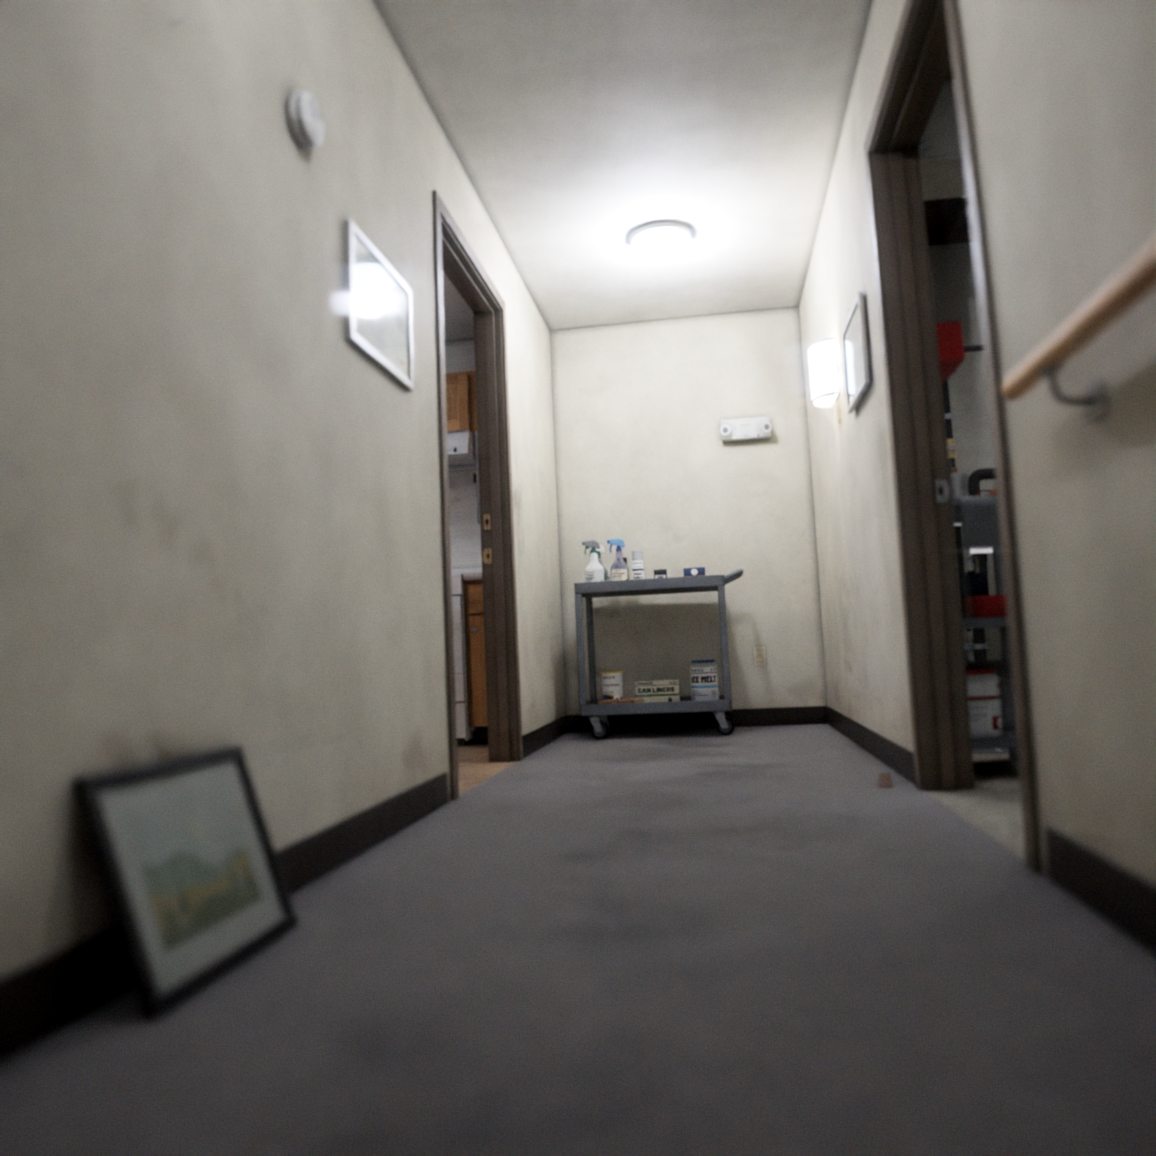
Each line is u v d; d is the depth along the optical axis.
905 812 2.339
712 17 2.702
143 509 1.389
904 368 2.762
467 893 1.746
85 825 1.214
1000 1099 0.862
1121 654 1.297
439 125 3.201
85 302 1.275
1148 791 1.231
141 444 1.392
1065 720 1.526
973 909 1.480
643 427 5.238
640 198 3.818
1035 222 1.519
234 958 1.355
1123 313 1.123
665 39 2.797
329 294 2.153
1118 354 1.248
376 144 2.533
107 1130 0.873
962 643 2.676
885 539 3.036
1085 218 1.320
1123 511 1.265
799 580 5.024
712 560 5.111
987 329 1.784
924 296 2.769
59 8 1.236
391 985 1.262
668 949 1.367
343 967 1.345
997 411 1.759
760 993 1.174
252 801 1.572
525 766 3.685
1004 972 1.194
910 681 2.711
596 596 4.997
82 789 1.193
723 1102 0.892
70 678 1.205
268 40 1.887
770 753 3.739
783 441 5.101
